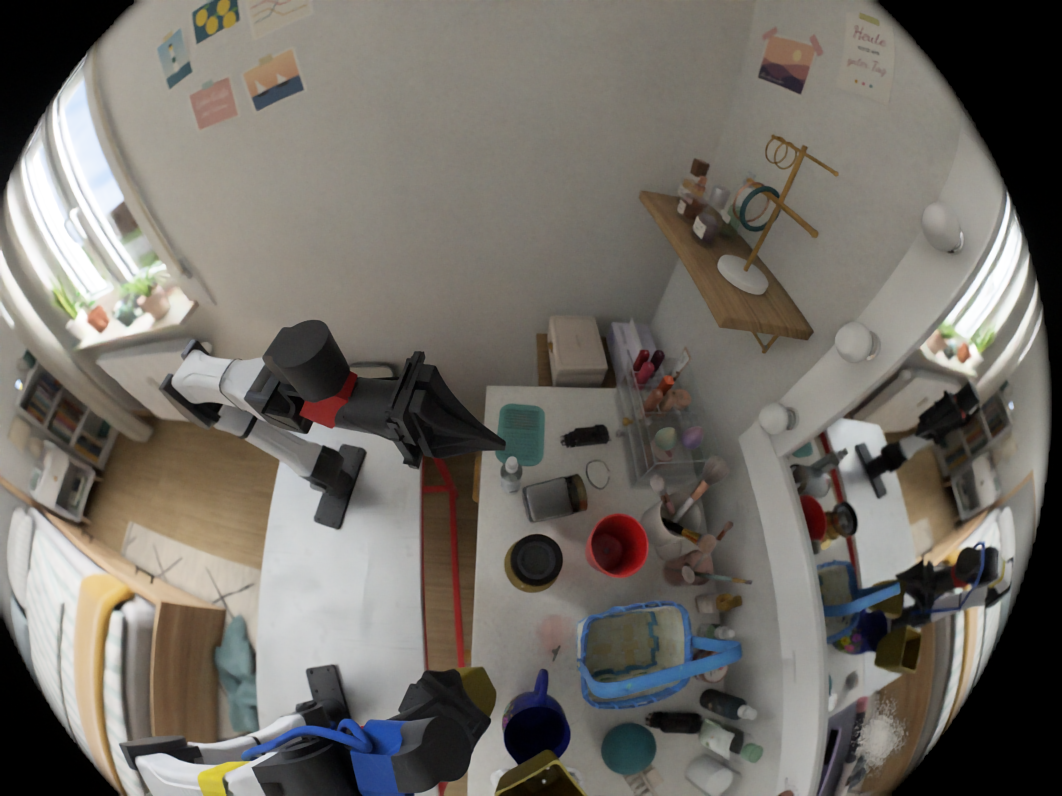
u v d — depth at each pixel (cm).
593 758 35.3
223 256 70.7
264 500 133.6
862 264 23.9
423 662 48.6
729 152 45.8
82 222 49.1
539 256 77.8
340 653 48.2
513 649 47.2
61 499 94.4
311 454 53.4
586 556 53.7
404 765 14.1
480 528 59.3
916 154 10.4
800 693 22.4
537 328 99.7
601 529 55.8
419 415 26.3
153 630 61.2
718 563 54.8
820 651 22.7
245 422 43.3
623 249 74.2
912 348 16.8
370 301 90.4
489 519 60.3
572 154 55.3
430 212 67.5
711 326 62.3
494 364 115.1
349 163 55.6
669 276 79.7
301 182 57.5
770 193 29.8
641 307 90.0
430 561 123.1
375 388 29.5
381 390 29.4
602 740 37.2
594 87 43.1
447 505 136.5
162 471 137.0
